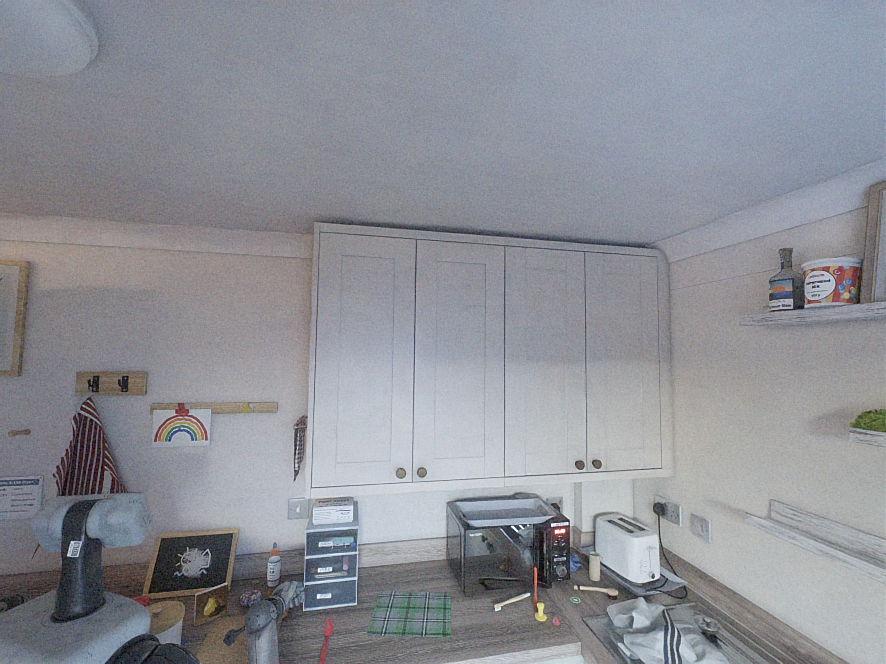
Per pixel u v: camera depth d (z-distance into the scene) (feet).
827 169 3.489
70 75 2.414
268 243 5.674
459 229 5.301
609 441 5.492
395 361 4.920
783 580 4.204
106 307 5.272
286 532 5.569
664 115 2.738
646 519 6.173
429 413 4.971
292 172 3.681
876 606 3.458
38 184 4.023
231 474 5.467
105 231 5.241
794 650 4.023
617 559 5.493
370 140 3.109
